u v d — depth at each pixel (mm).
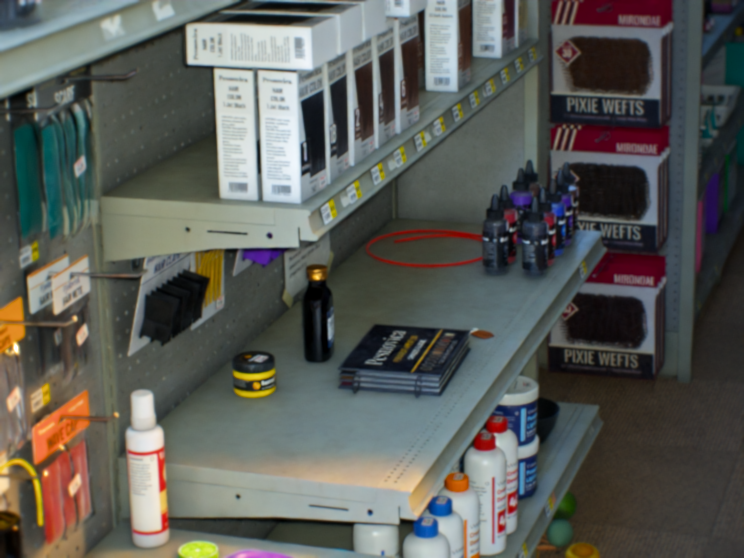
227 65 2203
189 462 2362
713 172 5375
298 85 2186
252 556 2217
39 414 2175
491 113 3370
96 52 1583
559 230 3182
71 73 2061
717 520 4198
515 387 3019
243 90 2205
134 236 2279
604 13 4641
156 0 1715
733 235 5987
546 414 3329
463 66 2874
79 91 2083
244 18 2228
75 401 2204
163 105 2449
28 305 2133
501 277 3095
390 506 2277
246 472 2328
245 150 2227
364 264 3183
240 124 2219
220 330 2704
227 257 2704
